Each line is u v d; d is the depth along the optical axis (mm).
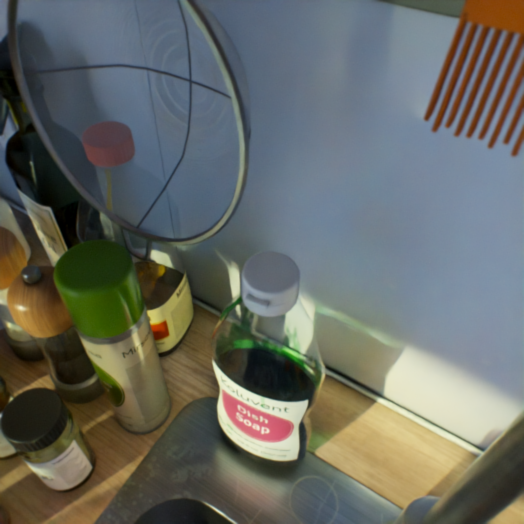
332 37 267
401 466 429
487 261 306
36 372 489
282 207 375
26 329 375
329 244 373
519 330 327
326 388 478
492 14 163
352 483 417
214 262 480
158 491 412
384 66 262
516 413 382
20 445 338
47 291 365
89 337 331
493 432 412
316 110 302
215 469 424
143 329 350
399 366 425
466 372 382
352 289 393
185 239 292
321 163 327
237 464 427
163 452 433
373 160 303
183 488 414
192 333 520
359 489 414
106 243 322
